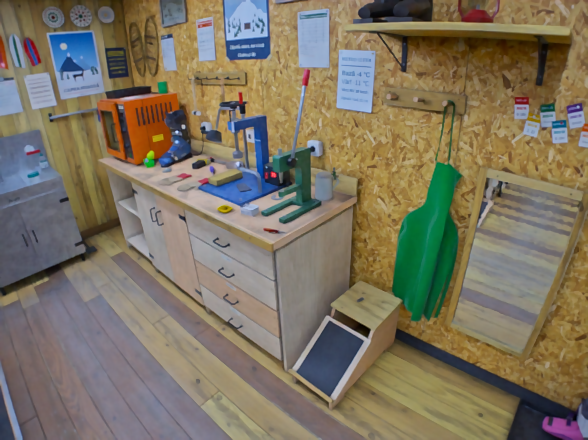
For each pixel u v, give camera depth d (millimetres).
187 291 2377
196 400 1689
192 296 2346
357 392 1736
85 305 2351
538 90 1128
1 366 1780
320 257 1786
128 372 1831
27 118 2571
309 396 1722
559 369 1423
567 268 1271
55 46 2562
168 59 2646
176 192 1959
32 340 2002
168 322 2226
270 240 1444
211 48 2242
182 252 2173
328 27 1612
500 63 1183
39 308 2295
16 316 2201
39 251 2527
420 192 1630
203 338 2102
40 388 1678
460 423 1526
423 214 1613
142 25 2751
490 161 1352
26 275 2483
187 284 2325
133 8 2760
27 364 1822
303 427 1564
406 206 1711
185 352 1992
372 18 1119
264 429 1549
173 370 1863
